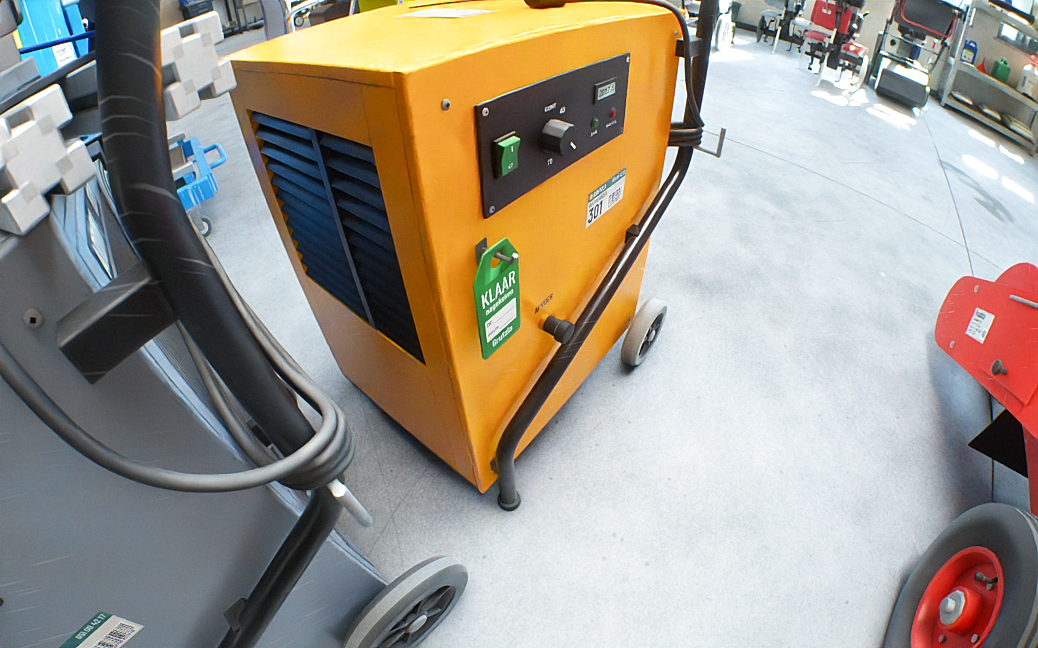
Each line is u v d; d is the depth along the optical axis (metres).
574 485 0.715
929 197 1.473
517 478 0.727
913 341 0.897
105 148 0.102
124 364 0.150
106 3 0.081
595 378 0.871
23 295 0.103
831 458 0.708
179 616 0.221
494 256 0.359
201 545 0.222
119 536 0.168
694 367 0.880
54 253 0.109
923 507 0.602
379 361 0.576
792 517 0.639
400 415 0.675
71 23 0.471
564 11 0.398
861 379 0.830
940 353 0.862
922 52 3.056
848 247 1.177
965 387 0.780
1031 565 0.246
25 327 0.106
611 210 0.549
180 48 0.136
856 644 0.464
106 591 0.166
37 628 0.123
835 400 0.798
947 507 0.589
